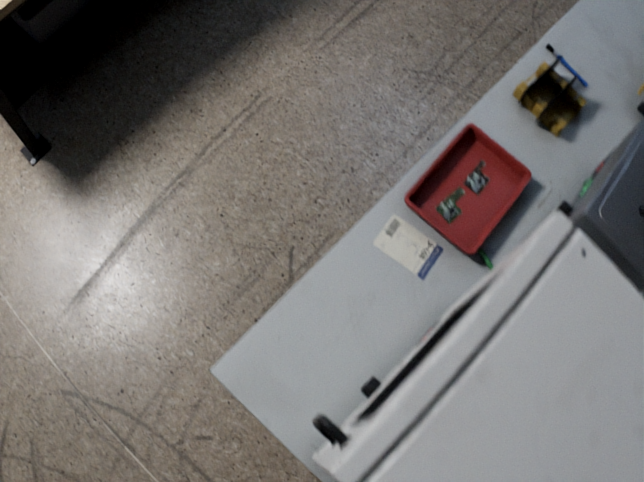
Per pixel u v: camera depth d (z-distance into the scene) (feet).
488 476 1.674
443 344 1.891
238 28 7.397
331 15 7.528
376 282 3.436
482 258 3.491
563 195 3.666
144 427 5.922
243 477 5.833
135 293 6.331
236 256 6.509
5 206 6.541
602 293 1.861
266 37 7.371
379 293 3.418
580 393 1.759
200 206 6.656
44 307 6.223
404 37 7.482
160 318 6.268
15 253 6.381
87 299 6.280
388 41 7.447
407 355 3.183
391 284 3.437
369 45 7.410
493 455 1.694
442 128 7.103
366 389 3.031
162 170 6.762
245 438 5.953
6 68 6.305
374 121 7.078
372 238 3.511
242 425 5.991
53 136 6.835
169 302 6.324
